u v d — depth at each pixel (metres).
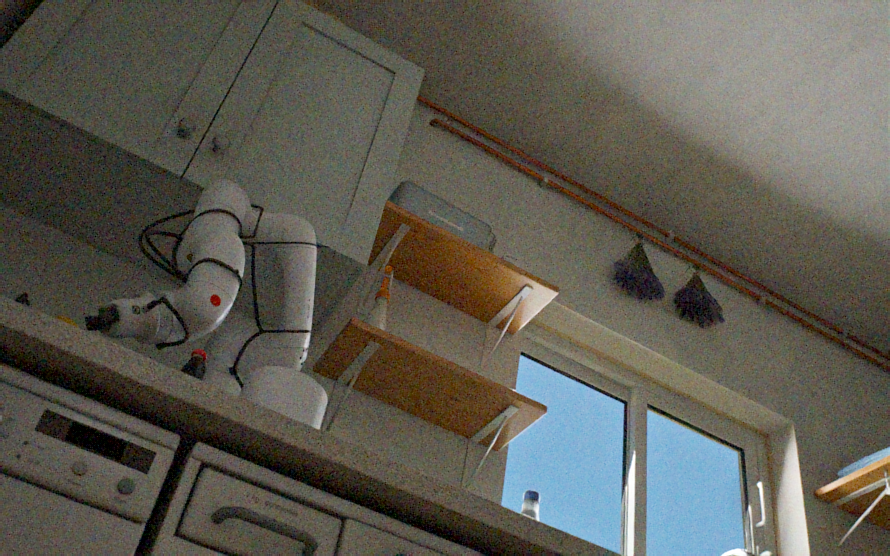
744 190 2.789
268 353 1.436
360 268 1.779
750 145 2.657
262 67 1.935
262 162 1.792
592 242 2.728
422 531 1.213
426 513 1.217
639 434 2.548
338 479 1.181
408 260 2.168
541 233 2.627
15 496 0.980
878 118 2.519
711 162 2.727
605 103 2.623
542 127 2.723
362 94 2.068
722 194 2.814
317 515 1.143
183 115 1.743
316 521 1.138
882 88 2.445
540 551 1.253
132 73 1.747
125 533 1.019
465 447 2.052
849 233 2.856
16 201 1.780
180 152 1.688
